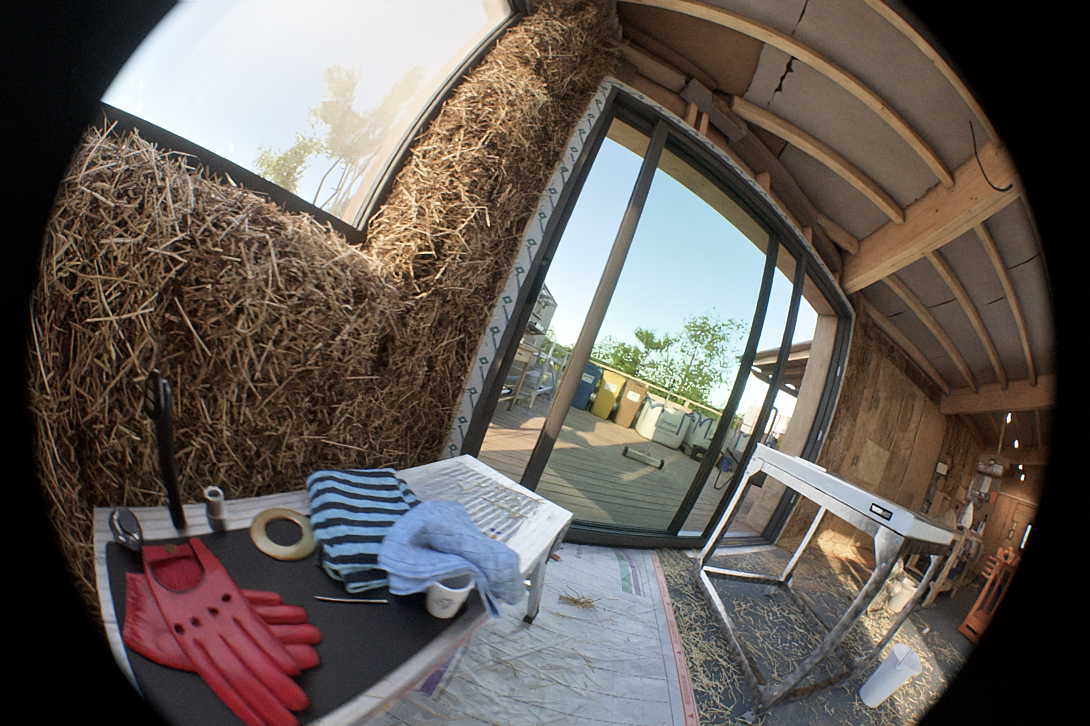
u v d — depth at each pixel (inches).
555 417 47.20
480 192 32.01
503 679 19.27
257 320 12.63
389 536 10.58
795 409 85.60
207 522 6.26
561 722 14.84
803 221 58.66
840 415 73.15
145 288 4.49
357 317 21.85
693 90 42.01
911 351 65.28
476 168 28.81
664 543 57.86
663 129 44.04
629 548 55.04
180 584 2.74
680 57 38.17
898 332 67.81
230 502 8.29
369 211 26.47
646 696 18.86
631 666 23.88
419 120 25.84
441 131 26.25
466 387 43.05
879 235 43.78
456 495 20.53
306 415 20.44
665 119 43.40
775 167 49.74
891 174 26.50
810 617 28.37
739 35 24.91
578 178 45.23
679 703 17.32
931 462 60.91
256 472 16.11
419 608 9.48
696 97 43.47
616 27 34.61
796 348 155.88
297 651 4.37
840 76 16.26
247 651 2.86
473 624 10.02
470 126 28.34
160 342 6.25
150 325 5.65
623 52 38.83
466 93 26.74
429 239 28.59
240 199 10.78
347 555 9.34
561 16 25.67
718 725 12.53
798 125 37.75
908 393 70.34
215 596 3.61
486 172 31.65
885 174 28.25
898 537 10.92
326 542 9.49
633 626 31.71
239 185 11.63
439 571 9.48
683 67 40.70
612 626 31.25
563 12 25.50
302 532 9.91
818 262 58.83
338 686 4.18
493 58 26.08
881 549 12.40
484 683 18.12
